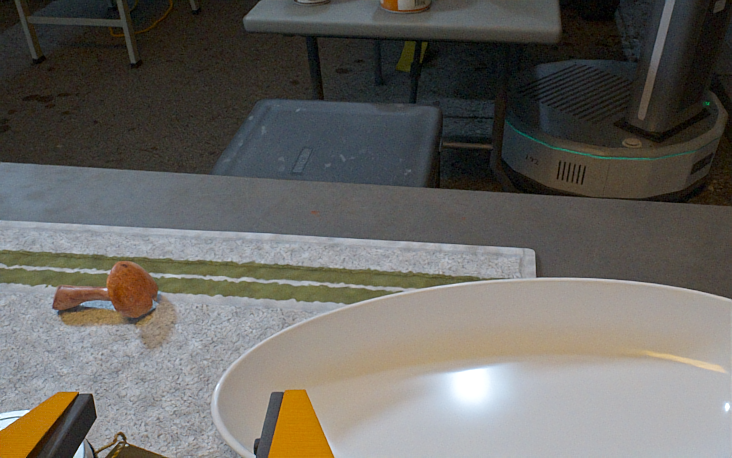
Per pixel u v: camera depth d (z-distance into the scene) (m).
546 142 1.842
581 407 0.350
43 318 0.414
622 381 0.364
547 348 0.381
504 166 2.038
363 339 0.369
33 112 2.484
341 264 0.453
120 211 0.511
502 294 0.378
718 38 1.737
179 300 0.426
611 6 3.031
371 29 1.343
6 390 0.370
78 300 0.410
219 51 2.942
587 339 0.383
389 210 0.510
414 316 0.374
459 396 0.356
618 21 3.206
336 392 0.357
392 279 0.441
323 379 0.359
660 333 0.379
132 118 2.449
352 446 0.332
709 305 0.367
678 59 1.679
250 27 1.371
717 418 0.343
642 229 0.489
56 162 2.207
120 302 0.396
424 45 2.800
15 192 0.532
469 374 0.368
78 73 2.766
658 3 1.634
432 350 0.378
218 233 0.481
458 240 0.480
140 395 0.366
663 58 1.693
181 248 0.468
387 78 2.710
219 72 2.766
